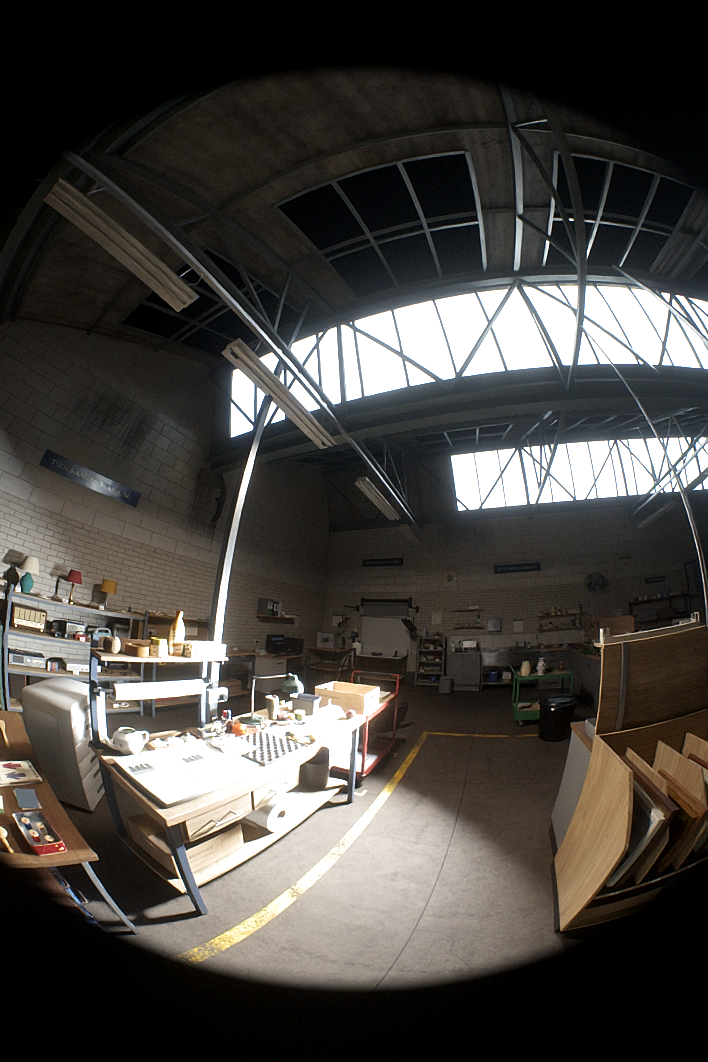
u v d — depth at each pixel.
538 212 1.252
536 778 1.506
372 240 2.011
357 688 2.367
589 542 5.503
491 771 1.807
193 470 4.272
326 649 6.426
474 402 2.982
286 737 1.300
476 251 2.145
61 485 2.314
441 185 1.144
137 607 3.145
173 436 3.899
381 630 6.812
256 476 5.722
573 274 2.056
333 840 0.985
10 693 1.145
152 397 3.482
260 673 4.657
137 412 3.273
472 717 3.432
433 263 2.460
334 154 0.763
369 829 1.119
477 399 2.946
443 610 6.419
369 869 0.710
